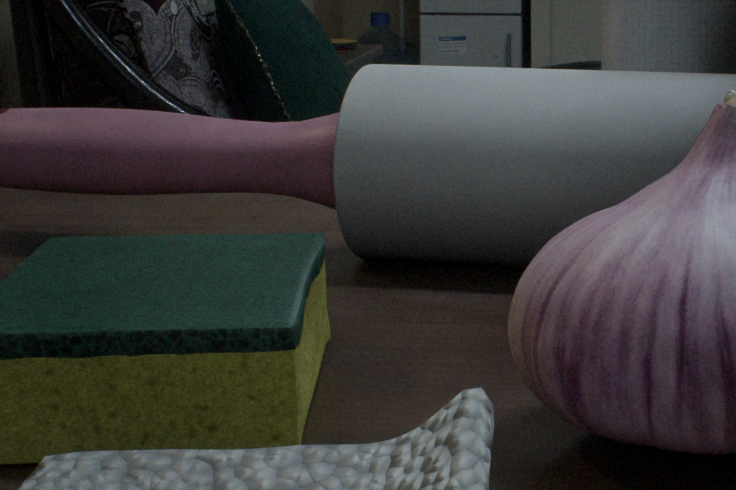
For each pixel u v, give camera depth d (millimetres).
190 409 270
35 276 303
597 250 266
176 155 424
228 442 272
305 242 334
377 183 400
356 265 420
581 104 395
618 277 260
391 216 403
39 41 2164
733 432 257
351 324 361
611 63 463
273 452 233
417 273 411
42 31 2168
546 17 4996
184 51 2247
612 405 258
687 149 386
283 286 297
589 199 391
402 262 424
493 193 395
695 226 264
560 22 5006
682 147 386
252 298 288
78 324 269
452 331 356
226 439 272
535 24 5001
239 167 423
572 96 397
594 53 5022
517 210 395
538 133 393
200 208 496
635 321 255
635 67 456
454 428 226
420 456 226
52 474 224
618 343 256
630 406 257
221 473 226
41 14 2167
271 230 464
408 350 341
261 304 283
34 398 267
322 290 335
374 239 410
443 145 397
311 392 305
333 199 419
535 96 399
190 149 424
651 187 278
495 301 383
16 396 267
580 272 264
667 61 453
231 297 288
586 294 261
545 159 392
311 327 318
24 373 266
